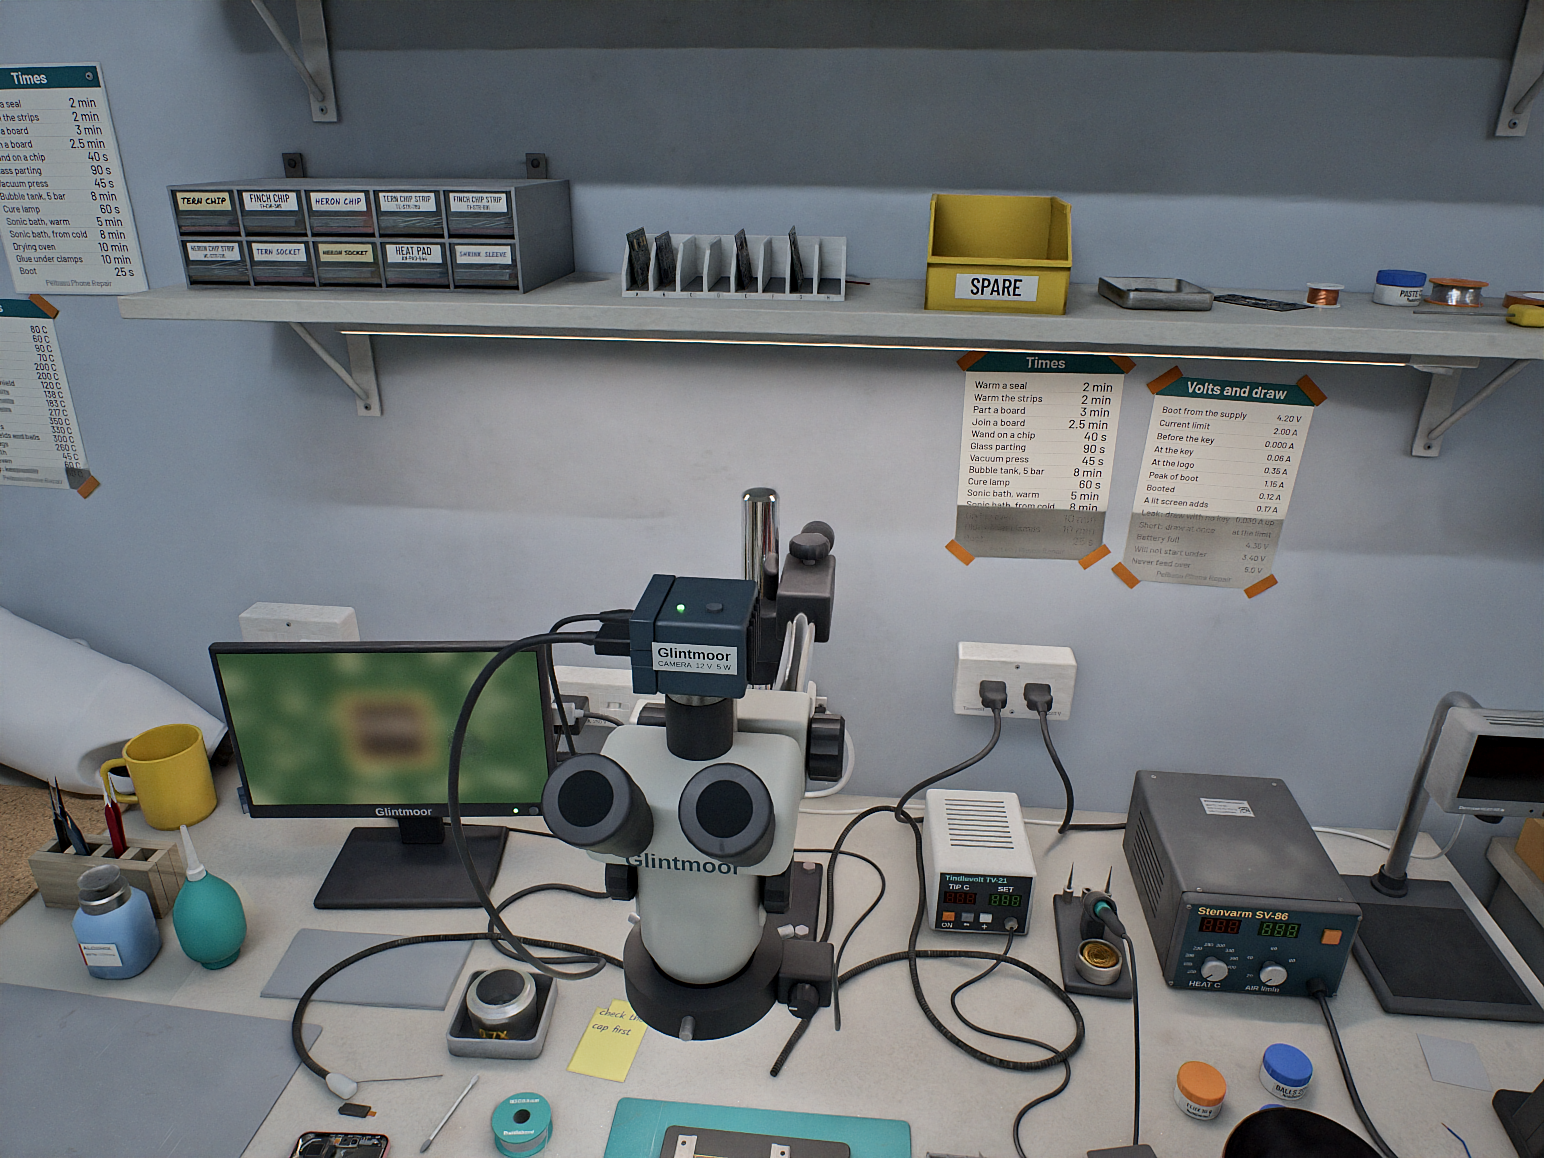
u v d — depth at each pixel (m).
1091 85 0.852
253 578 1.140
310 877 1.027
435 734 0.966
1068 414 0.967
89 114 0.946
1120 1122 0.777
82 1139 0.749
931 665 1.093
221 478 1.093
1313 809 1.116
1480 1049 0.838
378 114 0.923
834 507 1.032
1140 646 1.058
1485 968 0.905
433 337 1.004
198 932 0.877
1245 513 0.987
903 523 1.031
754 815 0.451
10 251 1.010
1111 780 1.128
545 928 0.965
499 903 0.996
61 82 0.937
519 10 0.875
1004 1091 0.803
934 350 0.957
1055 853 1.073
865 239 0.923
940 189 0.899
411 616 1.138
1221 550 1.005
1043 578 1.039
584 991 0.895
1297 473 0.967
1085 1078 0.814
